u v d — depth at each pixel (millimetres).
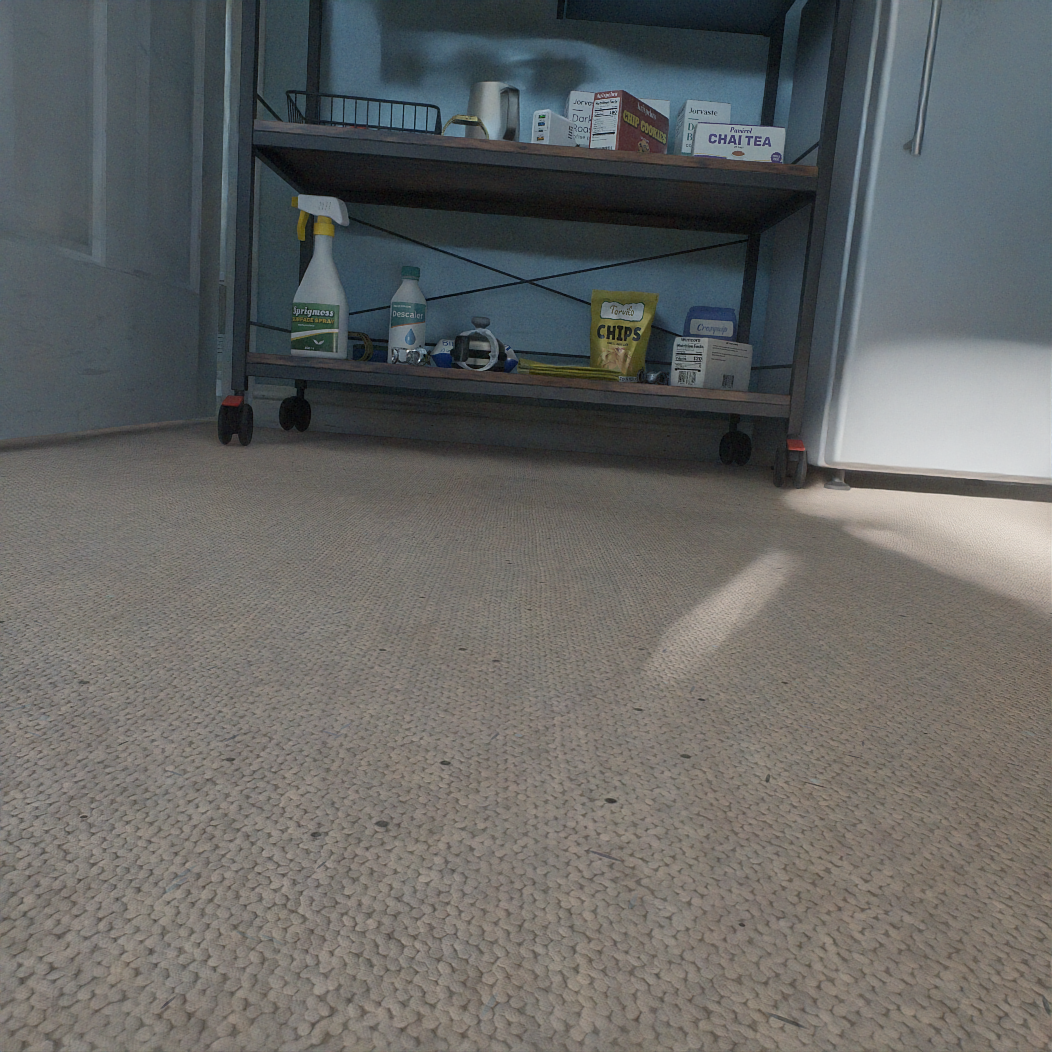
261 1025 184
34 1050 174
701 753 341
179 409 1661
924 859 274
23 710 333
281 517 790
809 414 1493
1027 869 274
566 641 476
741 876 256
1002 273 1330
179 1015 186
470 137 1509
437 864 250
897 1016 203
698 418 1880
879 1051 191
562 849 263
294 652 423
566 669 429
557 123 1423
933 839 288
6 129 1073
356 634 459
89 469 1003
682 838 275
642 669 439
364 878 240
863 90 1363
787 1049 190
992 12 1280
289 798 281
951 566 811
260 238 1825
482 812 281
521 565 665
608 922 229
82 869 234
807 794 313
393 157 1378
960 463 1369
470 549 711
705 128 1474
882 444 1364
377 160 1497
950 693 440
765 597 622
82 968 197
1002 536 1047
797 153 1681
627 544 792
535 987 202
